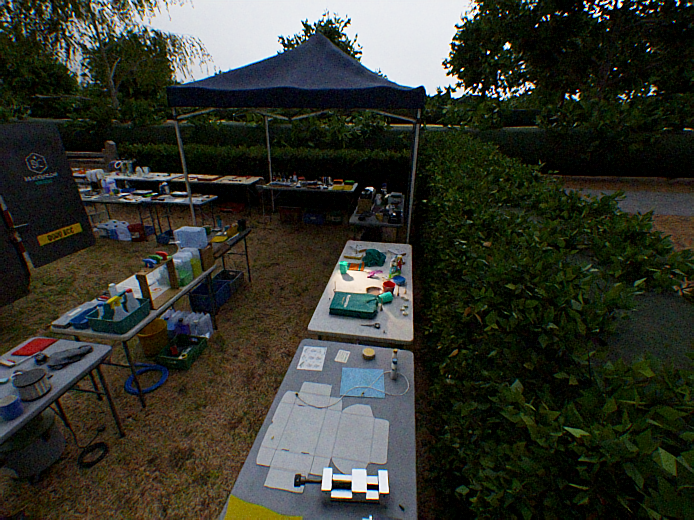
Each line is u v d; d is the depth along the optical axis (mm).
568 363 887
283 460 1482
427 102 45886
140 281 2487
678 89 39161
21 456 2006
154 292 2824
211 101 4031
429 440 2413
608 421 637
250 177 7530
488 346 1289
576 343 881
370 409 1736
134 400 2724
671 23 13743
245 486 1382
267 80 4269
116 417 2340
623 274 1283
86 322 2339
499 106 46264
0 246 3256
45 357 2054
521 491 673
